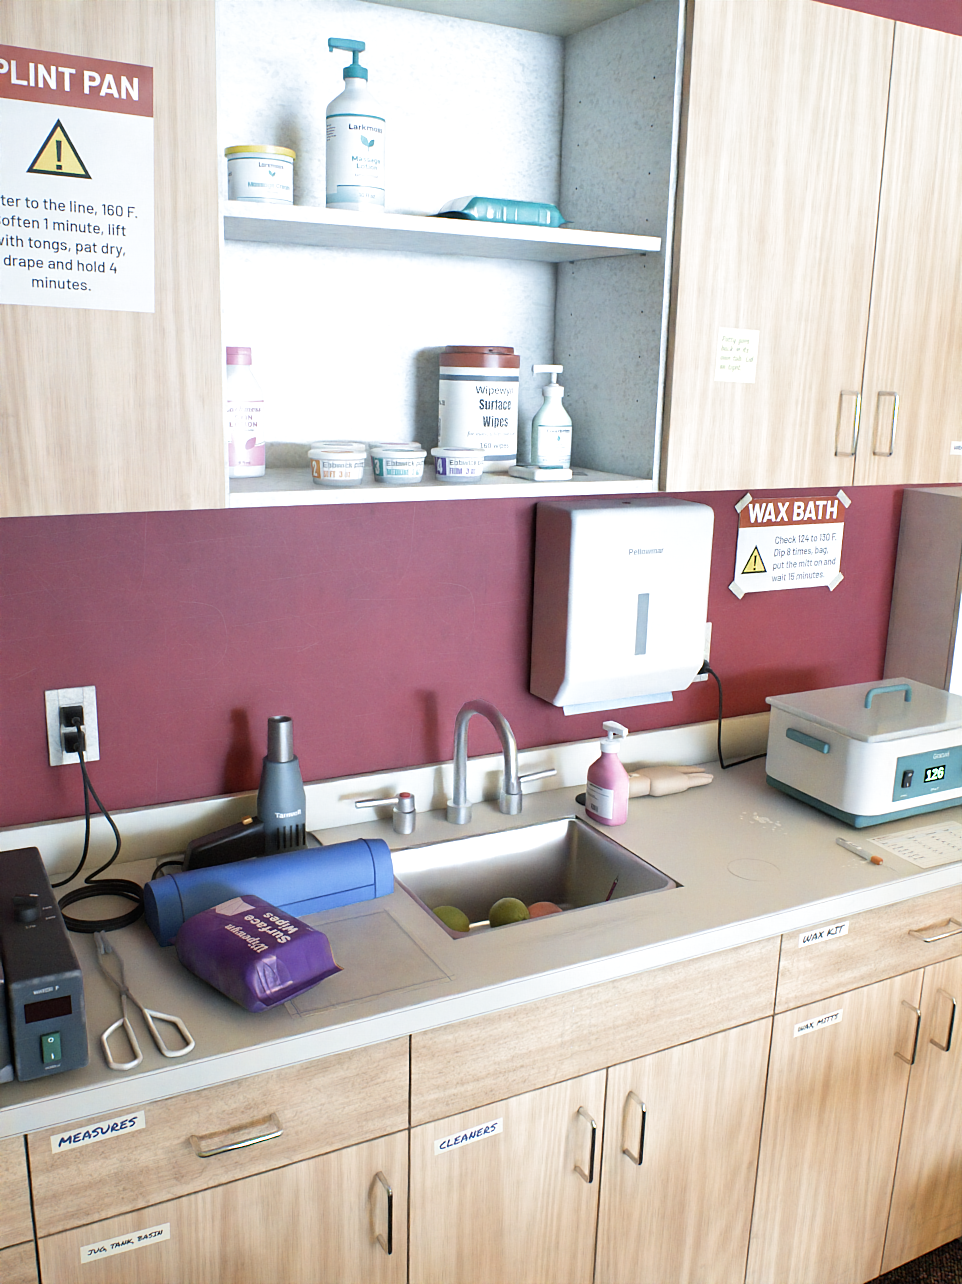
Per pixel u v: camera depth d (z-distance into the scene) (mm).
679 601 1987
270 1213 1375
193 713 1759
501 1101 1507
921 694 2110
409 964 1467
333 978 1429
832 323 1757
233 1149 1287
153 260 1279
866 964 1796
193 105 1262
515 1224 1569
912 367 1856
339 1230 1430
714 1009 1656
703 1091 1685
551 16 1675
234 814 1802
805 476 1800
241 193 1430
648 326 1665
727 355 1677
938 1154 2014
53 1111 1189
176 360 1316
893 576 2406
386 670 1897
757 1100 1747
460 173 1753
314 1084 1363
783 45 1604
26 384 1247
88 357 1270
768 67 1600
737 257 1647
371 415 1774
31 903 1281
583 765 2103
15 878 1385
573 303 1833
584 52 1742
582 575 1880
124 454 1312
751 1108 1745
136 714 1717
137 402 1306
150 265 1278
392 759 1940
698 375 1661
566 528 1873
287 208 1367
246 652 1777
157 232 1275
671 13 1552
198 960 1387
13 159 1190
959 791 1990
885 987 1832
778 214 1664
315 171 1650
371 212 1416
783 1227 1852
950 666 2298
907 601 2381
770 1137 1783
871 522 2341
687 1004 1628
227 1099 1312
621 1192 1653
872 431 1846
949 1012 1930
